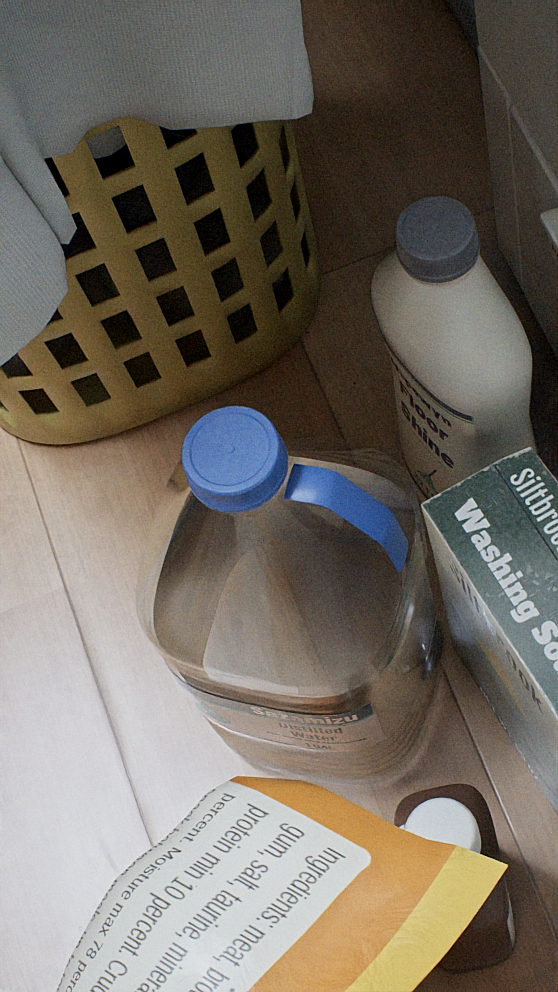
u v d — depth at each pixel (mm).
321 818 671
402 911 653
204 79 629
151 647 984
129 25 611
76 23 610
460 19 1120
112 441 1040
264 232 911
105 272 958
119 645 988
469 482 769
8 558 1022
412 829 729
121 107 654
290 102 641
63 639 996
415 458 924
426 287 737
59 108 632
